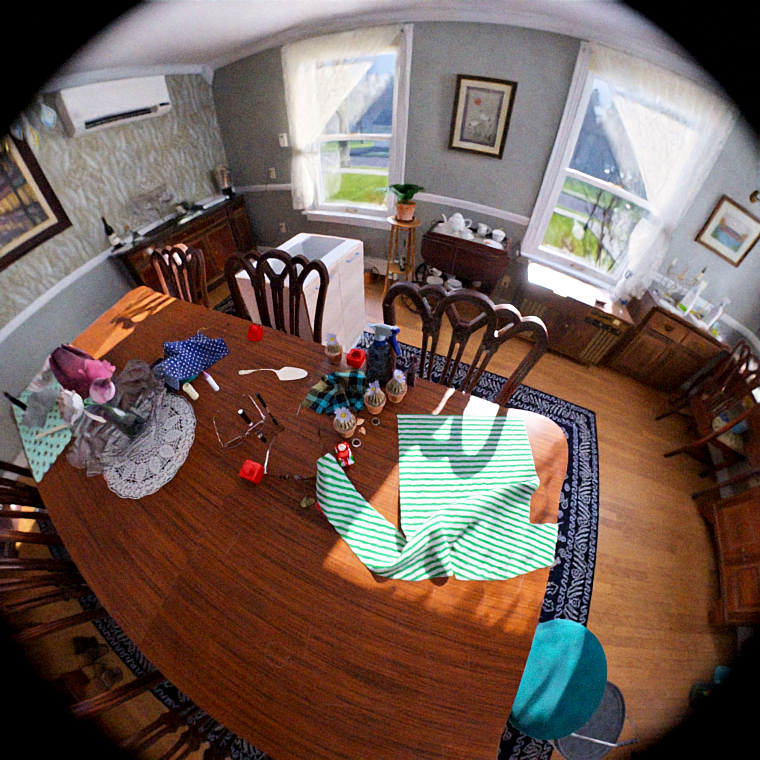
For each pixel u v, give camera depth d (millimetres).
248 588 436
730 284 1036
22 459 1078
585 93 827
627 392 1780
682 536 1015
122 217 1431
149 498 526
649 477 1305
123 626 320
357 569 483
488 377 1818
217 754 238
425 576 474
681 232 1075
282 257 877
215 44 897
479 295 711
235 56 1154
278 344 884
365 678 340
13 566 294
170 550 458
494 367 1887
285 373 802
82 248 1229
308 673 339
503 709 284
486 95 1083
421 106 1294
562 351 1892
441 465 633
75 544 402
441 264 1792
